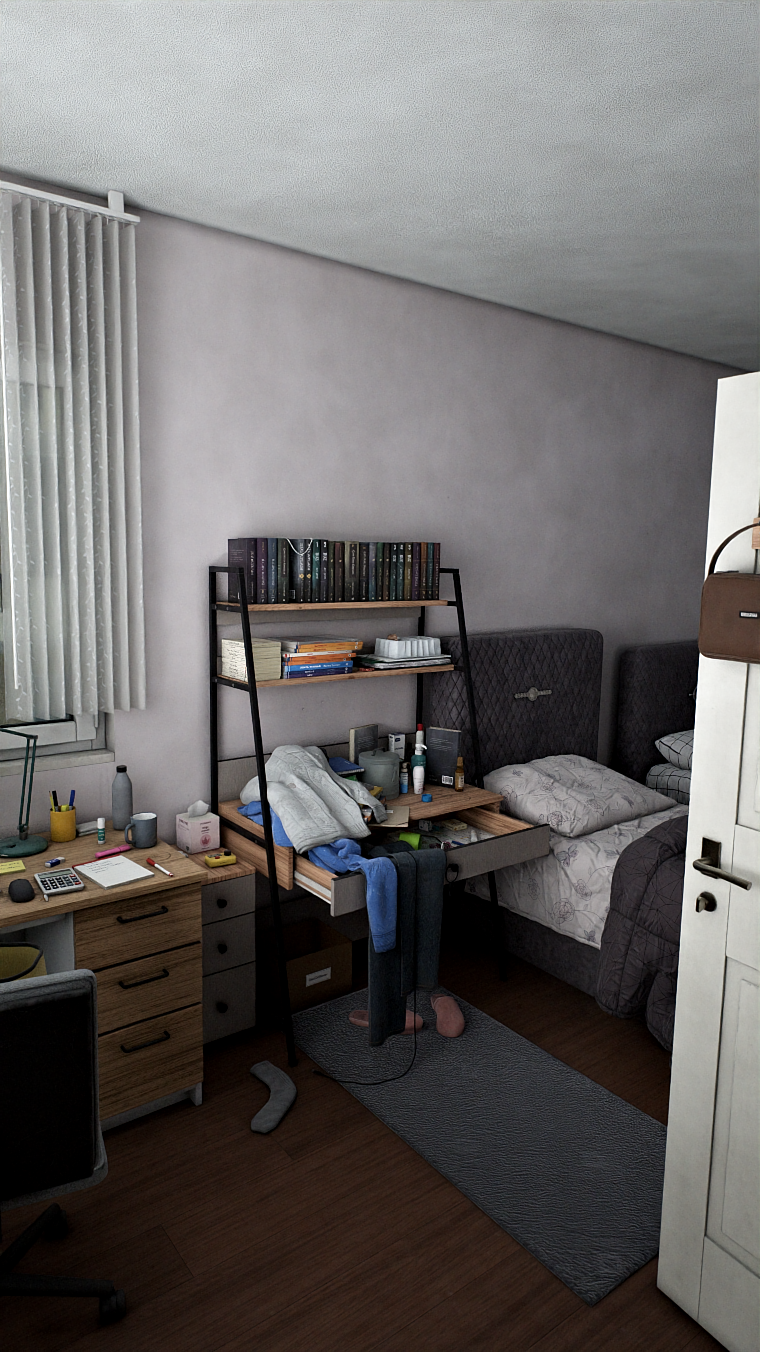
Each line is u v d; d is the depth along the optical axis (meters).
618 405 4.276
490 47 1.846
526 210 2.708
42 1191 1.627
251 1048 2.872
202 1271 1.977
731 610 1.583
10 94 2.069
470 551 3.784
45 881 2.320
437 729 3.383
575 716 4.020
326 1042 2.902
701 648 1.650
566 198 2.613
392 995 2.714
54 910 2.195
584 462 4.172
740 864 1.701
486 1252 2.044
